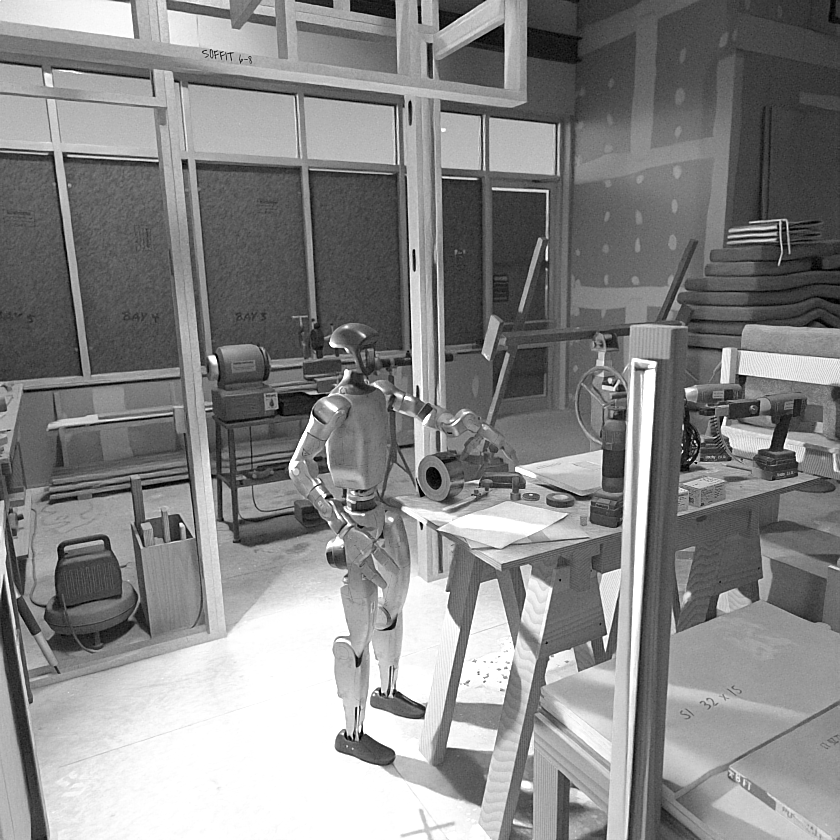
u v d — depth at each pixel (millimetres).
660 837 1258
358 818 1845
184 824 1839
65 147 4802
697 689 1532
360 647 1991
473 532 1670
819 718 1407
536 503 1886
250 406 3795
